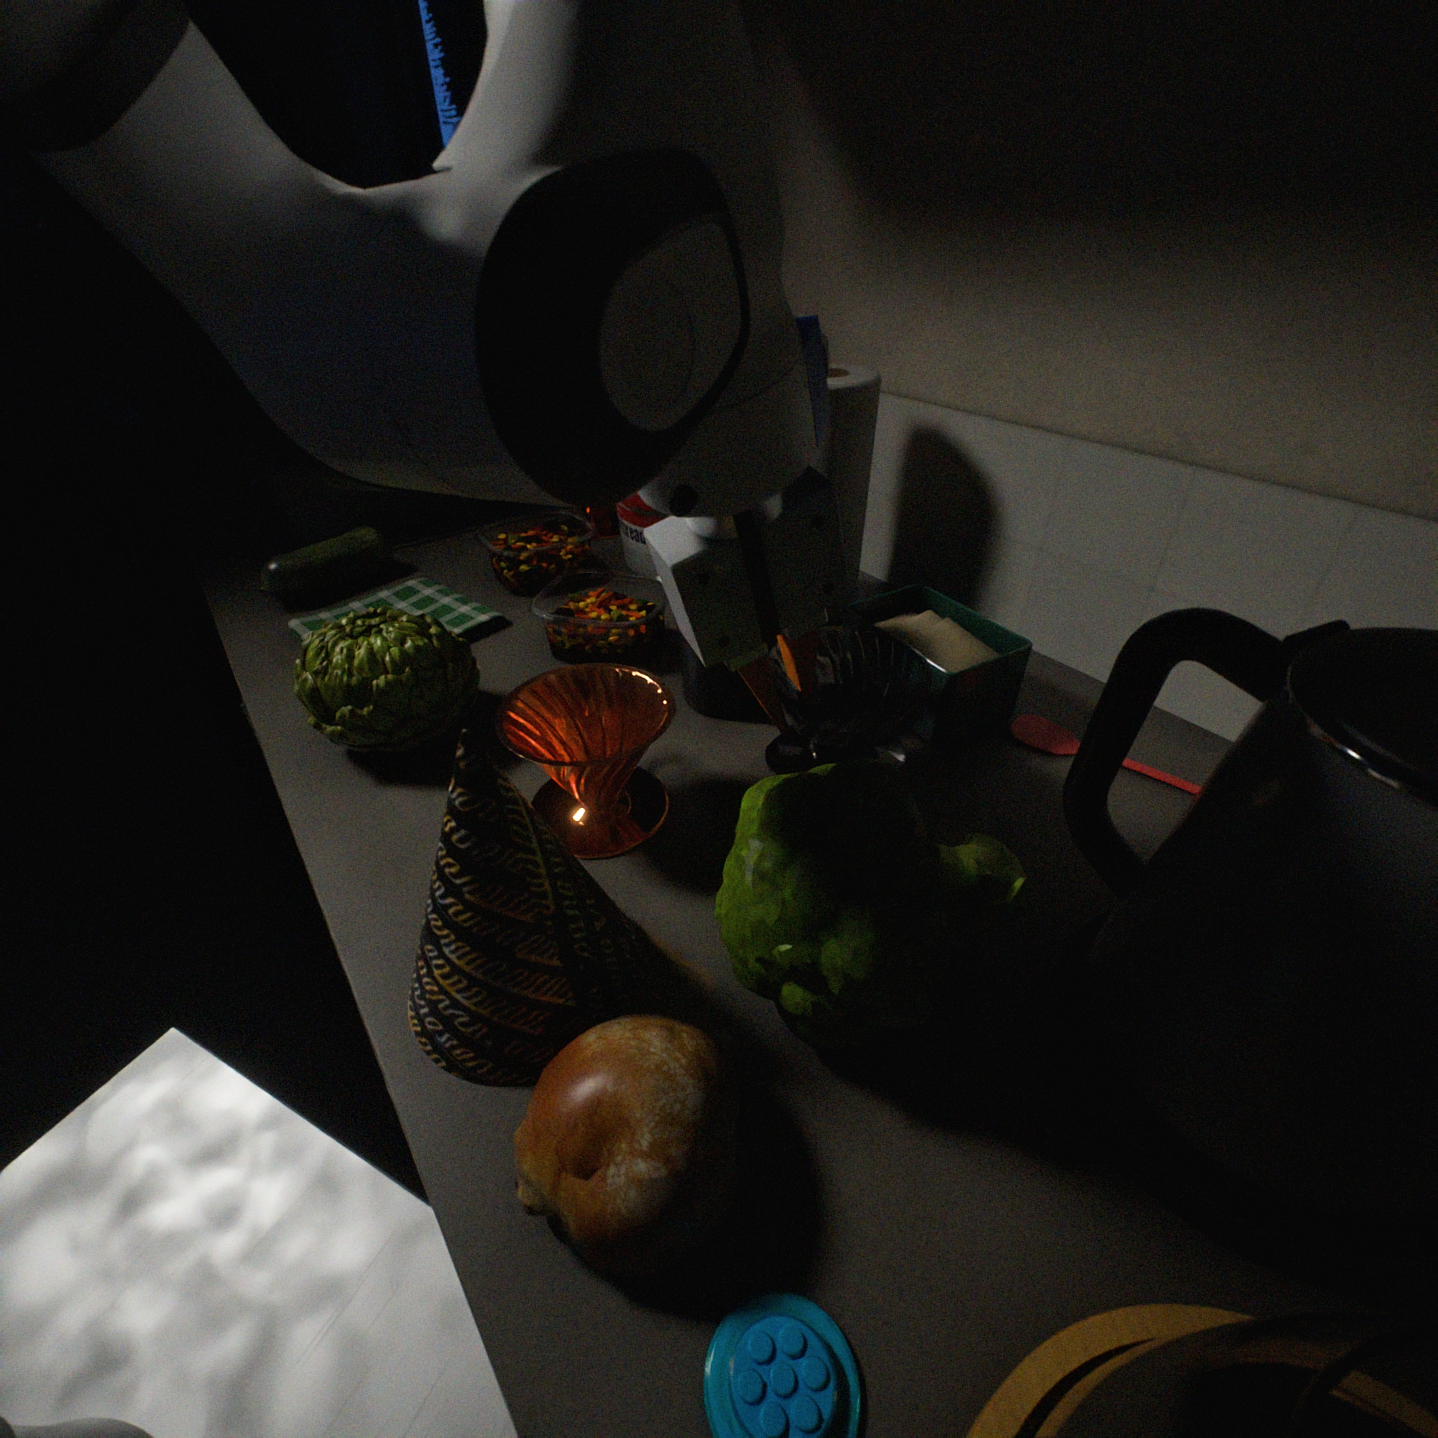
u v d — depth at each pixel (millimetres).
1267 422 492
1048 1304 289
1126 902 347
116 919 1580
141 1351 342
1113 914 362
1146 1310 269
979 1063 369
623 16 200
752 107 236
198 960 1493
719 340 232
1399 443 443
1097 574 619
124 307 1698
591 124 198
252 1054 1328
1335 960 244
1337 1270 285
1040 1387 252
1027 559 667
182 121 205
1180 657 328
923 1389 269
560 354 190
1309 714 246
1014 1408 247
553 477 213
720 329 231
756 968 335
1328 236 436
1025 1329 283
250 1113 430
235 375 248
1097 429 582
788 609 399
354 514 1255
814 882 313
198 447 1291
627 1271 286
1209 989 284
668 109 213
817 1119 348
